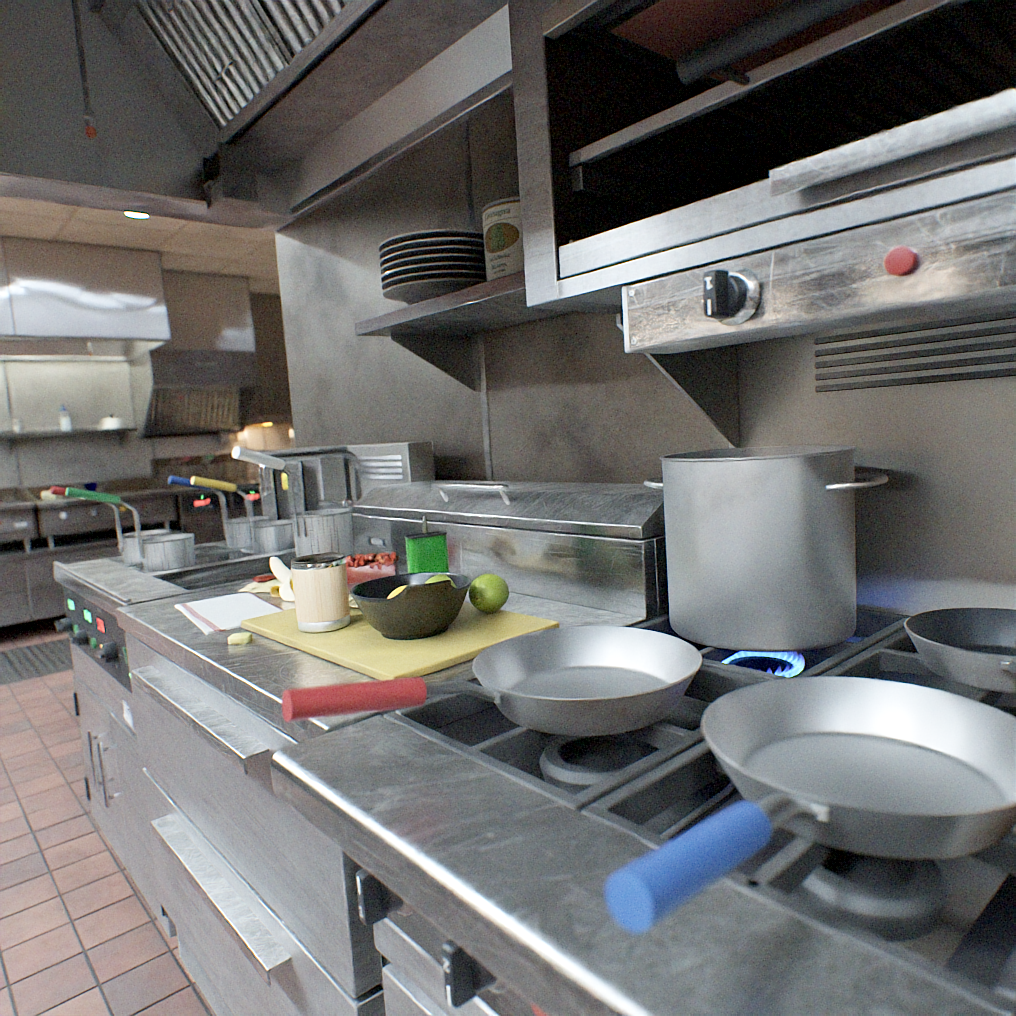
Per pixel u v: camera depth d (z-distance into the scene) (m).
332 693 0.638
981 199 0.554
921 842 0.477
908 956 0.407
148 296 5.124
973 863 0.860
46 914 1.979
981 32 0.916
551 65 0.869
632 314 0.810
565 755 0.841
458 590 1.045
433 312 1.524
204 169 2.276
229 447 6.692
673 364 1.105
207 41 1.946
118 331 5.009
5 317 4.590
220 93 2.046
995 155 0.541
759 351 1.188
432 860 0.534
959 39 0.653
